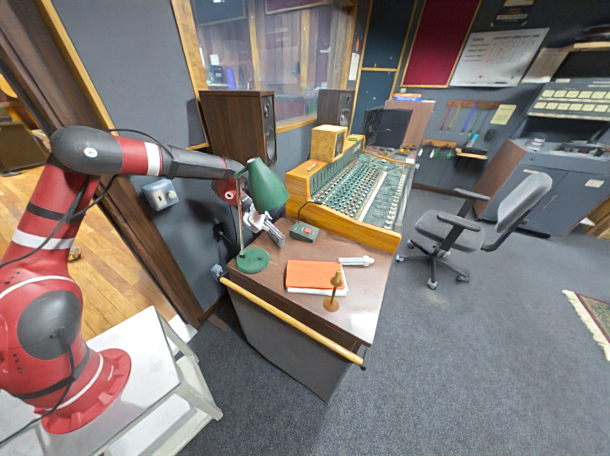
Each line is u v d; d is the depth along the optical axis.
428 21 2.191
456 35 2.142
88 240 2.061
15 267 0.465
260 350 1.104
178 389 0.604
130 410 0.540
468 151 2.453
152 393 0.571
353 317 0.637
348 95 1.598
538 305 1.502
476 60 2.190
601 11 1.691
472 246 1.339
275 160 1.036
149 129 0.683
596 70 1.852
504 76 2.149
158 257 0.915
